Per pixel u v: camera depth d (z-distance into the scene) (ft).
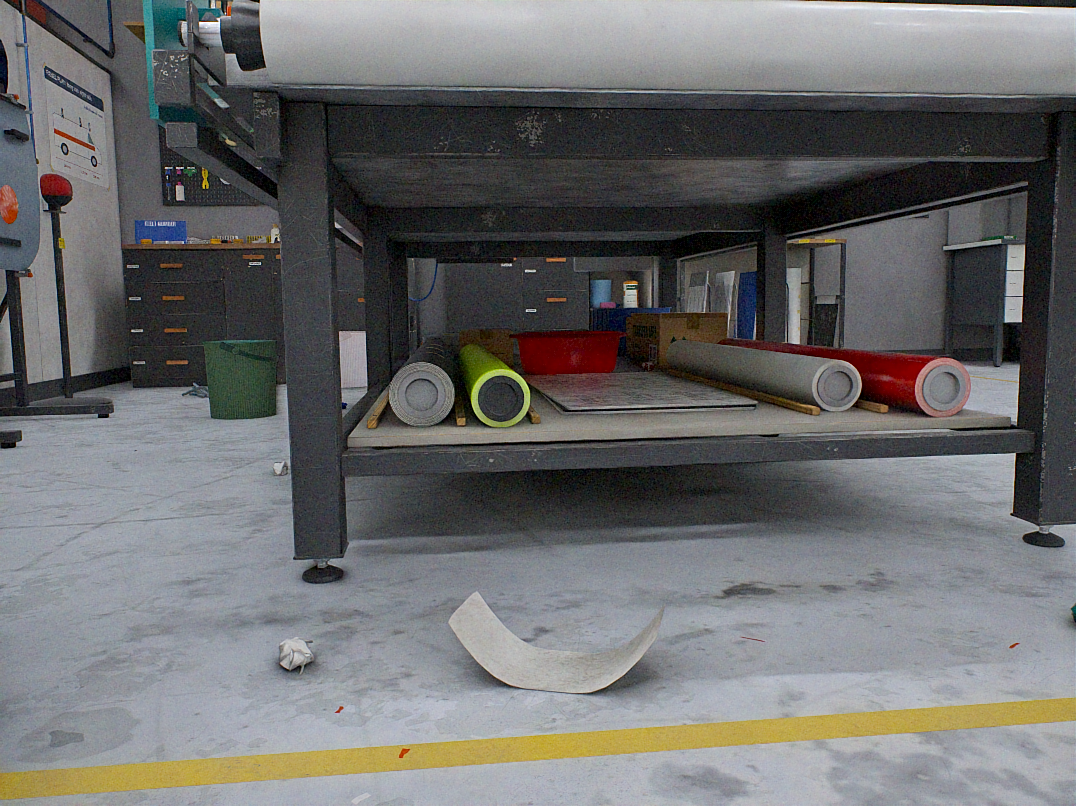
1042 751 2.858
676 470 7.860
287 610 4.317
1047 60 4.042
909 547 5.271
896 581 4.629
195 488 7.366
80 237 17.176
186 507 6.647
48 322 15.699
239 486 7.423
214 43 3.761
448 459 4.789
